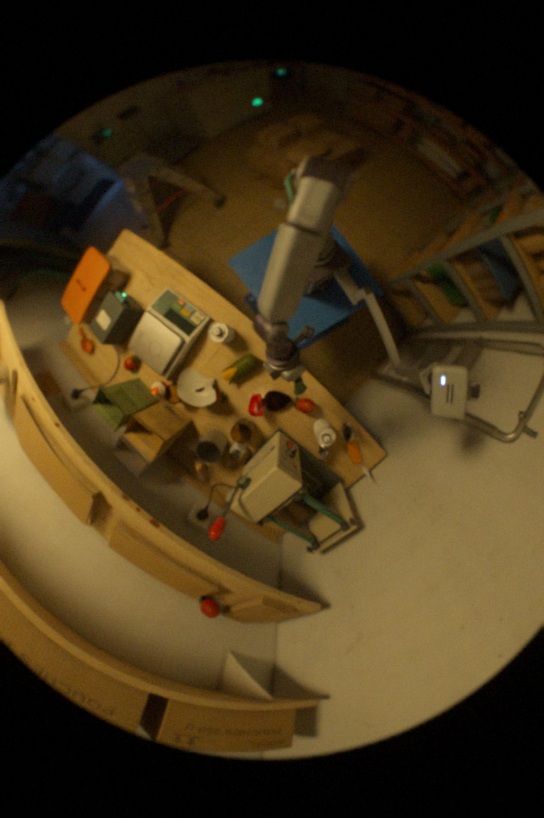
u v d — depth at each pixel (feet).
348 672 0.673
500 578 0.453
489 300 1.742
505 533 0.668
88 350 2.479
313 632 1.319
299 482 1.769
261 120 2.380
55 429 1.006
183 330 2.140
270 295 0.833
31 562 0.584
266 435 2.637
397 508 1.903
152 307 2.079
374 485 2.482
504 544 0.617
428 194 2.931
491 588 0.463
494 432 1.186
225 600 1.395
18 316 1.656
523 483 0.737
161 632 0.953
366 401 4.321
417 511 1.649
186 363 2.456
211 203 3.976
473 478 1.287
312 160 0.386
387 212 3.575
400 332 4.665
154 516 1.970
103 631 0.621
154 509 2.041
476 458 1.374
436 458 1.875
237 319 2.254
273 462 1.834
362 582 1.508
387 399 3.643
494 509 0.898
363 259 4.202
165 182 3.637
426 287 2.887
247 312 4.931
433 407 0.946
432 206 3.103
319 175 0.427
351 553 1.933
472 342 1.987
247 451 2.730
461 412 0.819
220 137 2.843
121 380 2.607
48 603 0.450
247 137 2.860
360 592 1.422
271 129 1.804
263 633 1.480
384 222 3.718
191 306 2.144
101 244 4.387
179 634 1.032
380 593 1.256
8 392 1.014
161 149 2.719
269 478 1.755
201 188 3.050
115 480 1.911
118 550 1.202
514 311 1.429
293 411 2.514
